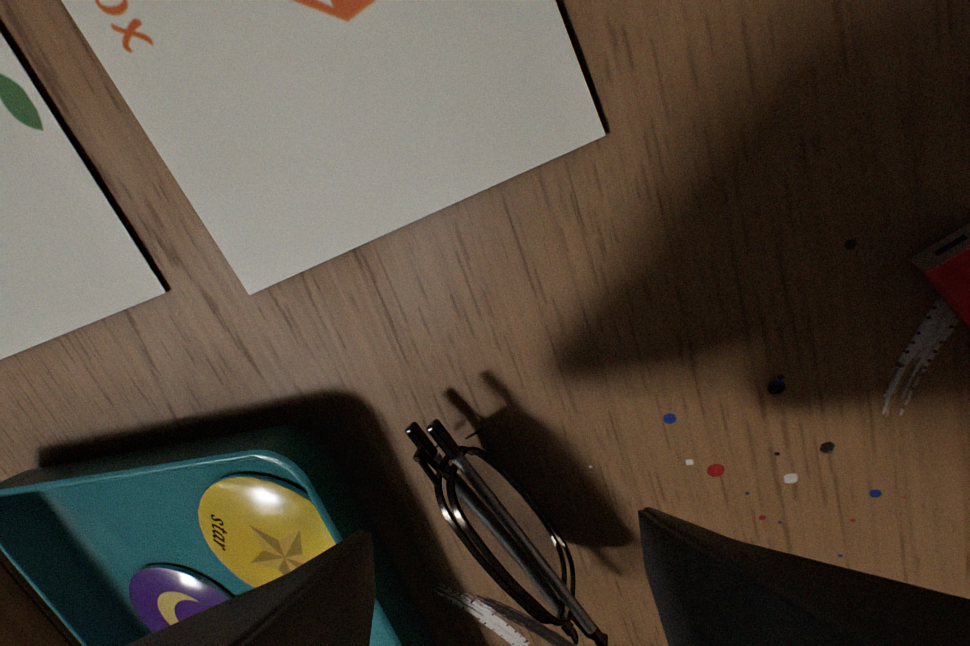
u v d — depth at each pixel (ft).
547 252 0.404
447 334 0.457
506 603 0.586
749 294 0.380
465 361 0.464
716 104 0.335
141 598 0.723
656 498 0.476
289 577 0.264
